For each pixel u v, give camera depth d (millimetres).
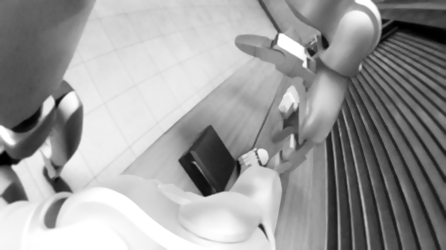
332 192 998
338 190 971
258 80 704
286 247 459
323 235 675
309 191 704
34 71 161
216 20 2932
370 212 715
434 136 641
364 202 779
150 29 1753
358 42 149
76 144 483
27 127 256
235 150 448
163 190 162
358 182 882
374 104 1238
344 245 701
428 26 1113
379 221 637
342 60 166
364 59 1962
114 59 1339
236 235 76
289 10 5822
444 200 447
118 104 1253
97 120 1098
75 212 65
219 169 329
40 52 150
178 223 82
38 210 66
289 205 546
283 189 553
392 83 1238
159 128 1454
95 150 1028
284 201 532
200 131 386
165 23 1960
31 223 61
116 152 1131
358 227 710
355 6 139
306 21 160
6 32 91
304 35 5934
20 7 91
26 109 196
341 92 188
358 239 668
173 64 1828
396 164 763
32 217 63
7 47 100
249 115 556
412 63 1170
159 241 67
